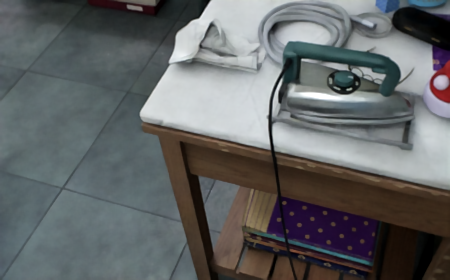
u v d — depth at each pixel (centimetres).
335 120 91.3
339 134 92.2
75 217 183.1
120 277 166.2
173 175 113.4
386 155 88.2
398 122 90.8
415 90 98.1
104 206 185.3
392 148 89.1
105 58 241.9
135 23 258.7
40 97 227.1
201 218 129.2
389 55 105.3
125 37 251.6
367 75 99.4
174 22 256.7
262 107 98.2
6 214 186.4
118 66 237.2
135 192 188.4
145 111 100.0
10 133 213.7
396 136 90.9
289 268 143.8
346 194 98.4
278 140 92.4
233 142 96.8
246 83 103.0
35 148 206.9
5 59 247.3
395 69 83.4
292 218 140.1
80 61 241.8
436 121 92.5
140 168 195.8
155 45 245.5
